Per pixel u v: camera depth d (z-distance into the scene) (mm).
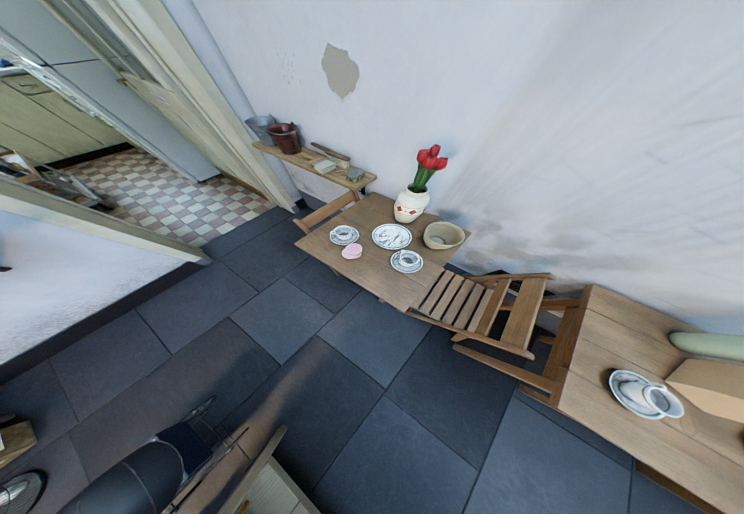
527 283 646
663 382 487
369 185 938
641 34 259
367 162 801
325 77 578
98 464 850
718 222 369
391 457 872
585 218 501
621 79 297
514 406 982
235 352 1113
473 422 945
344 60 505
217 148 1317
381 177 833
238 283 1369
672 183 360
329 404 980
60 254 815
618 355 522
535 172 475
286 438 904
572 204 489
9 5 889
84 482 819
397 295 616
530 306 570
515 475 843
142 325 1195
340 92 592
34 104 1779
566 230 559
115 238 908
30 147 1917
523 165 477
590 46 288
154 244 1057
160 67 824
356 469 849
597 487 826
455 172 603
